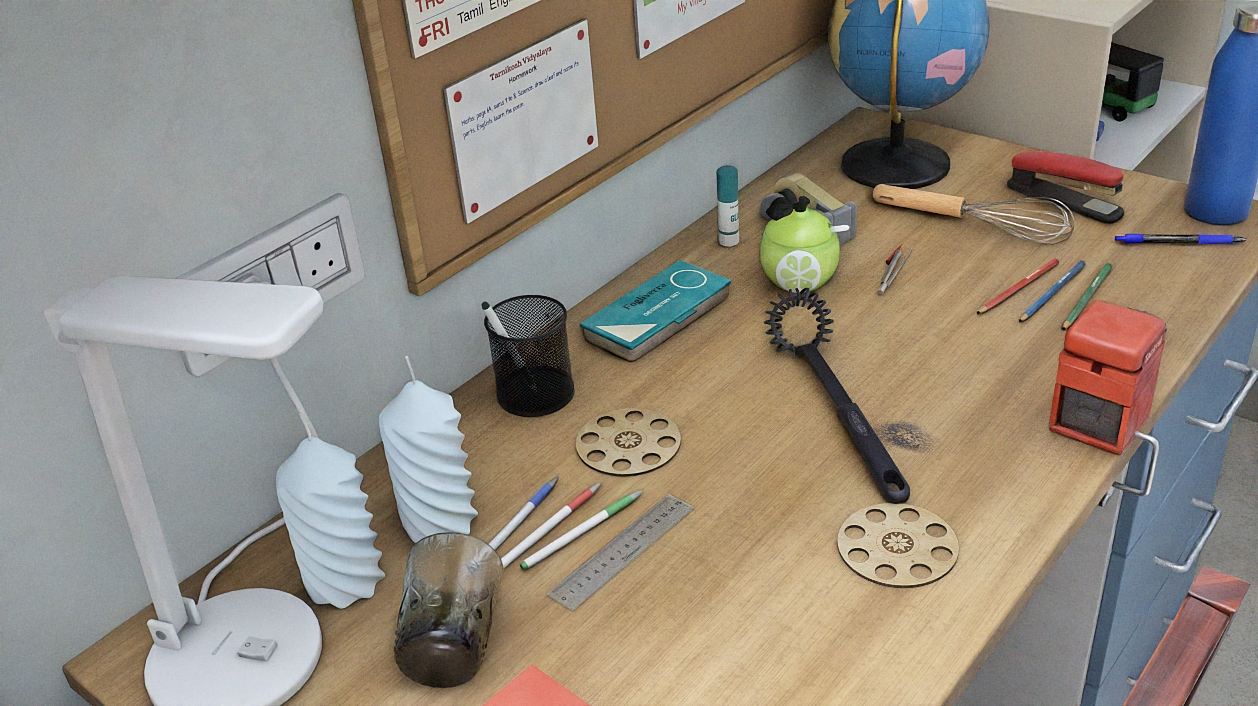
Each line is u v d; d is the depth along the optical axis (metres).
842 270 1.467
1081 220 1.522
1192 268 1.419
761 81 1.583
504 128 1.243
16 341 0.928
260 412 1.132
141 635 1.068
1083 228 1.506
